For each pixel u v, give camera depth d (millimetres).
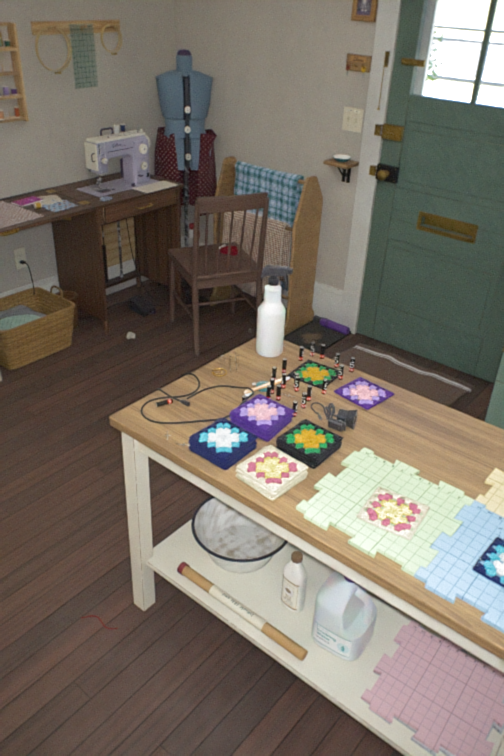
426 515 1546
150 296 4293
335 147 3628
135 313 4120
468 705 1725
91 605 2236
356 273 3827
